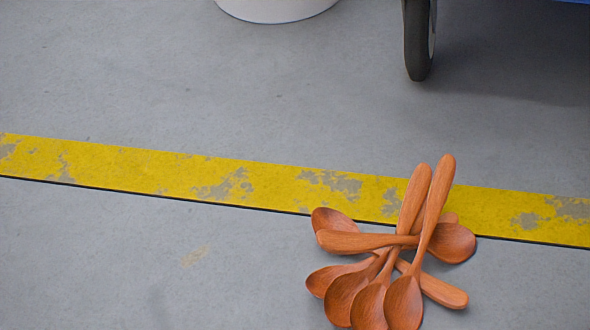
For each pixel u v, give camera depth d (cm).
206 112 136.4
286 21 149.9
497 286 111.1
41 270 117.3
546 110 132.1
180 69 143.8
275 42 146.9
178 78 142.3
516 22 146.8
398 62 141.6
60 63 147.0
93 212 123.8
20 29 154.3
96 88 142.0
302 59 143.5
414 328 107.3
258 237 119.0
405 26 131.2
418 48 130.7
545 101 133.5
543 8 149.0
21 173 129.9
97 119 136.9
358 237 109.0
